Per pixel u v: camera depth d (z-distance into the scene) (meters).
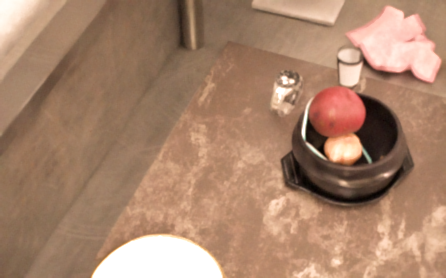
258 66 1.768
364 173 1.461
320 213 1.515
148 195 1.552
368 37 1.777
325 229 1.492
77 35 1.325
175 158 1.609
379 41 1.773
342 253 1.458
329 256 1.454
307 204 1.529
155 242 1.393
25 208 1.401
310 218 1.508
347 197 1.496
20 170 1.363
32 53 1.300
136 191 1.559
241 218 1.512
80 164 1.540
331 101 1.506
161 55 1.753
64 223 1.518
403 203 1.525
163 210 1.529
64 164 1.487
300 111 1.681
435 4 1.888
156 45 1.721
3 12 1.308
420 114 1.667
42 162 1.419
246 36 1.834
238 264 1.449
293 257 1.455
